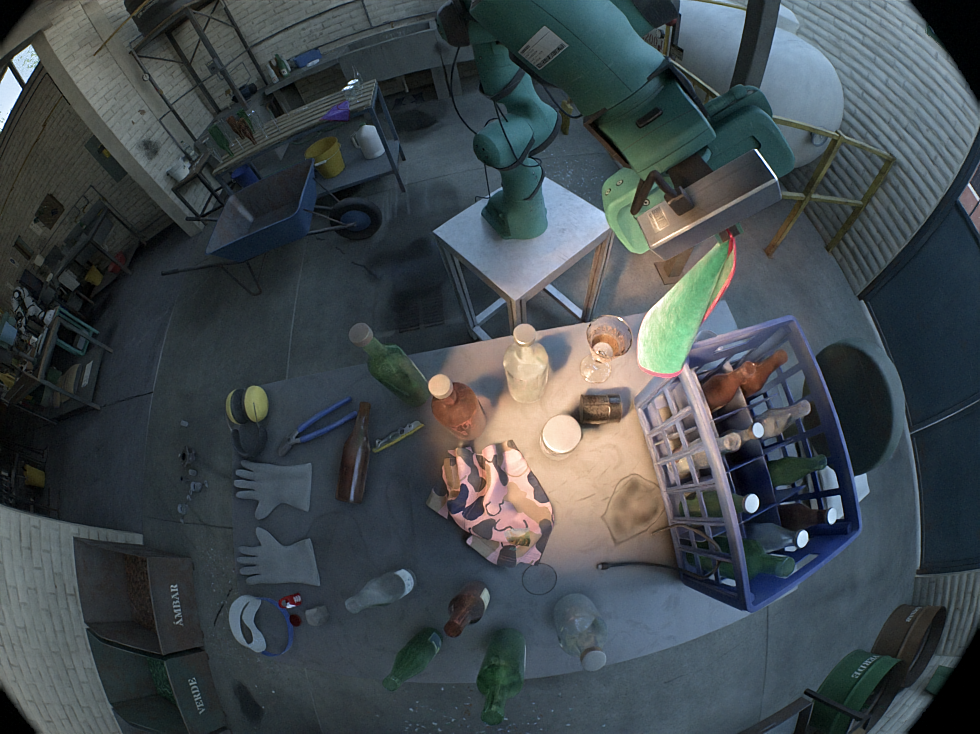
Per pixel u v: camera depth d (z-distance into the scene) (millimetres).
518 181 819
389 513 707
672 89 159
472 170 2325
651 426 677
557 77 187
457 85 2794
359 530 700
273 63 2439
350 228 2096
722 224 157
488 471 668
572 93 201
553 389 757
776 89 926
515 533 631
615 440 692
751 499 383
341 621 619
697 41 1186
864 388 389
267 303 2153
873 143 803
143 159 1856
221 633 1315
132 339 2434
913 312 919
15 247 1752
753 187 128
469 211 1093
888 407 320
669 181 240
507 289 950
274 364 1941
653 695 954
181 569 1373
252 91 2497
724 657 948
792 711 570
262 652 558
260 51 2243
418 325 1882
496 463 676
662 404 690
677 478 552
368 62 2378
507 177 817
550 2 132
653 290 1730
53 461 2162
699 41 1173
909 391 1009
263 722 1049
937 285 653
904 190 707
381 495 725
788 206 1823
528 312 1794
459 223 1078
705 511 454
